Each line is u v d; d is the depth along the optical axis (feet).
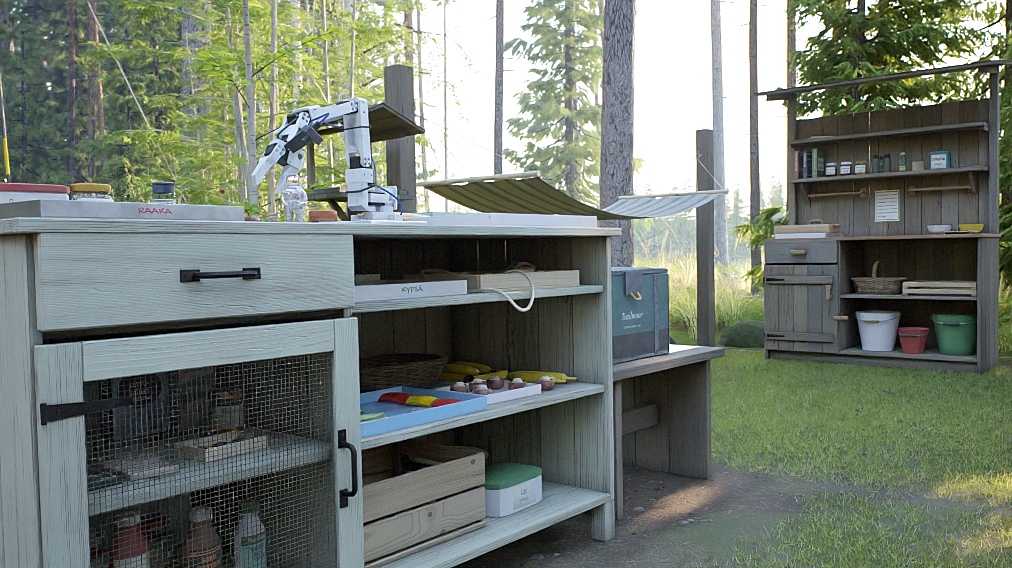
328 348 4.914
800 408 13.100
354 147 6.045
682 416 9.304
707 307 20.937
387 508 5.720
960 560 6.692
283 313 4.806
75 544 3.851
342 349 4.991
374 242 7.614
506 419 8.001
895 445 10.567
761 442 10.697
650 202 19.704
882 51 28.510
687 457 9.288
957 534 7.291
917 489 8.616
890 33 26.954
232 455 4.915
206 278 4.229
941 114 17.676
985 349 16.375
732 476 9.281
